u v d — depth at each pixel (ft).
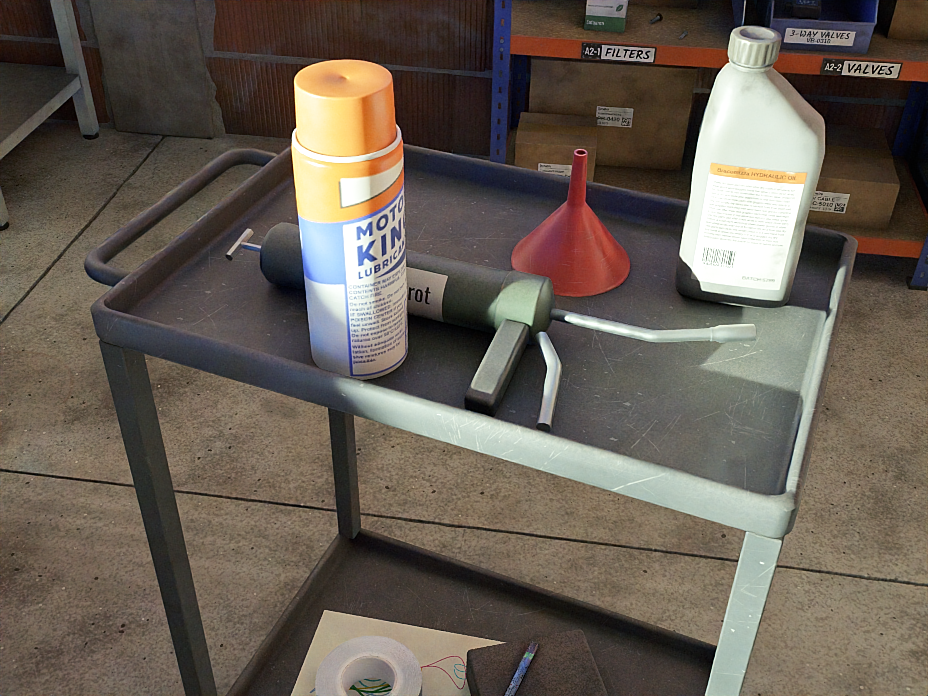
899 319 7.741
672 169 8.717
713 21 7.637
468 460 6.470
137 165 9.546
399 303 2.751
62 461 6.421
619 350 2.947
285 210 3.556
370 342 2.749
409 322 3.042
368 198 2.495
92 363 7.201
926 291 8.044
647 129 8.537
